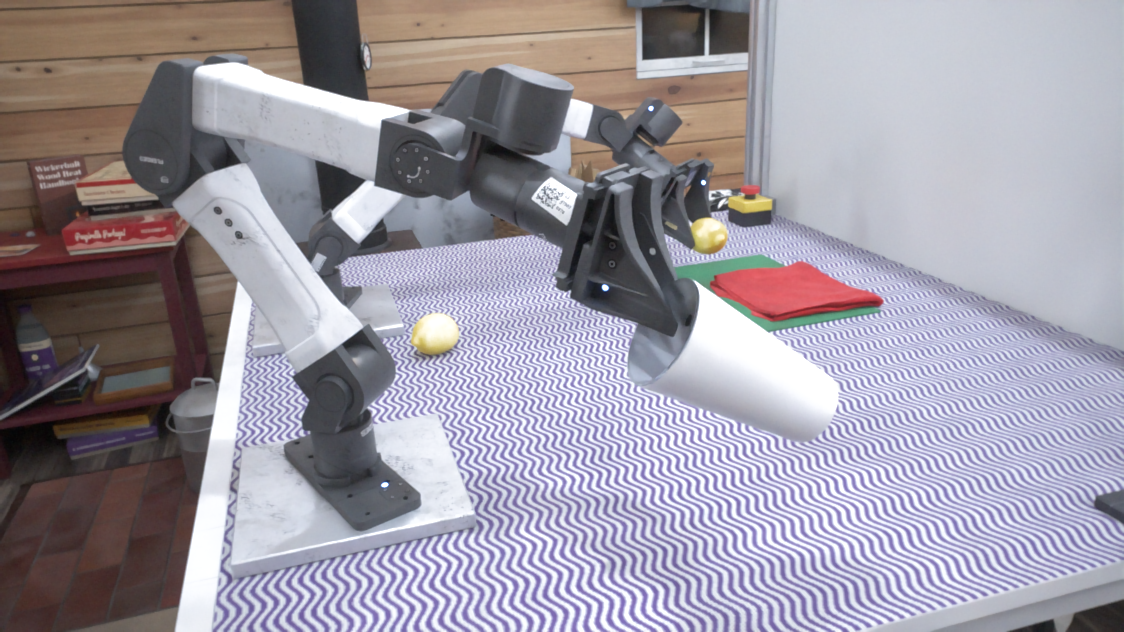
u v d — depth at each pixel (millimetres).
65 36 2429
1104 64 1080
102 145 2544
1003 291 1288
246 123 731
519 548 771
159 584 1899
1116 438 906
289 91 717
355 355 806
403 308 1407
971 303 1303
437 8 2700
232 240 779
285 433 1006
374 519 781
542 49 2839
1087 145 1118
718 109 3100
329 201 2120
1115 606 1710
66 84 2466
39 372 2570
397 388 1110
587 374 1122
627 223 628
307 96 714
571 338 1245
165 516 2157
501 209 686
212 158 779
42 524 2152
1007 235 1266
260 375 1172
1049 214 1189
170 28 2499
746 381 604
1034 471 853
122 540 2067
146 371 2631
